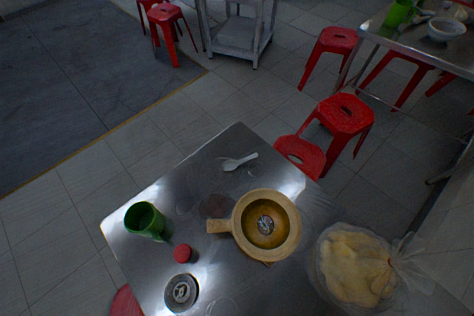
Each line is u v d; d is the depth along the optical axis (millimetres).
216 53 2290
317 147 1091
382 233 1269
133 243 607
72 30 2674
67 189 1521
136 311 766
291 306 513
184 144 1680
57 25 2753
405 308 502
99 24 2726
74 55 2390
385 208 1345
